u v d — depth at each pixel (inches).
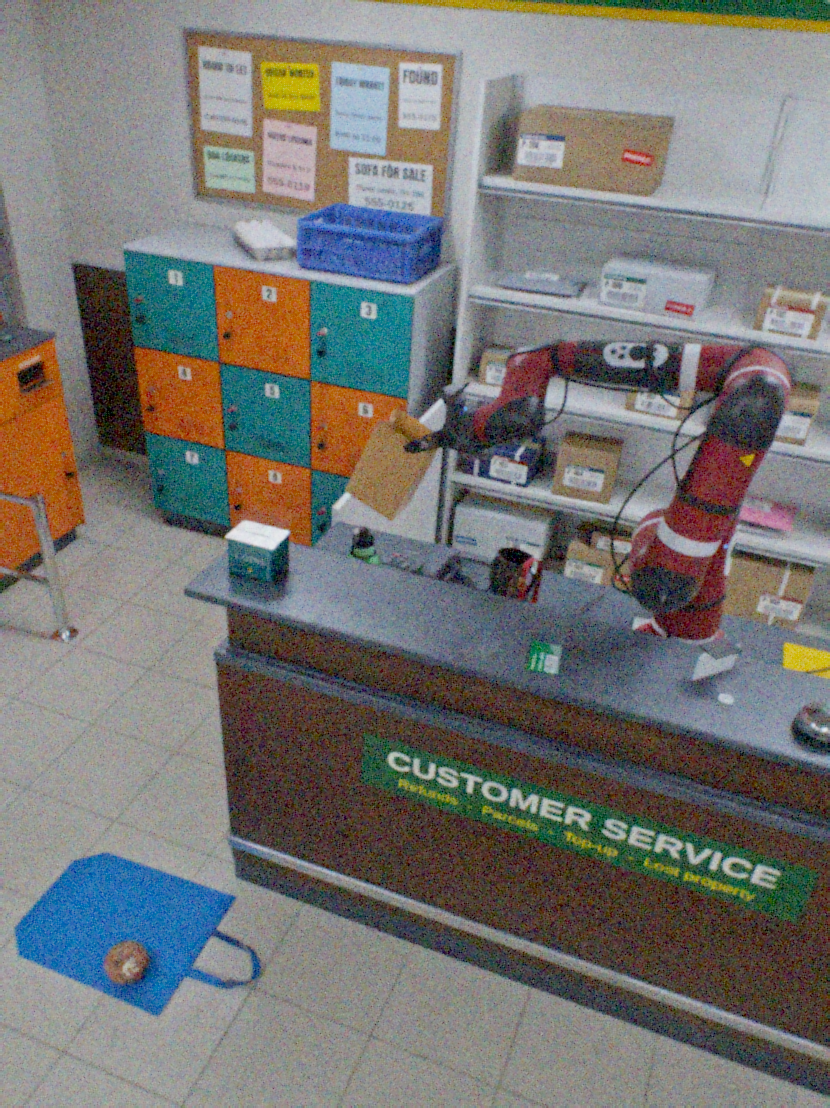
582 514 142.41
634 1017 85.98
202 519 154.06
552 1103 80.44
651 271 111.63
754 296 116.68
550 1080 82.09
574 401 124.09
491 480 134.37
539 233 122.21
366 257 119.79
